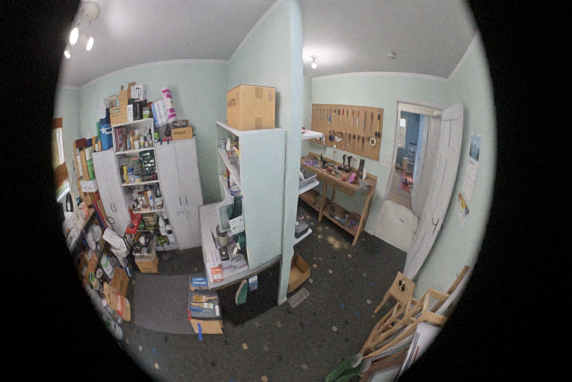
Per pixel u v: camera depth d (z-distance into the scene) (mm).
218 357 380
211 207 1365
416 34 469
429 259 407
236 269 750
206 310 711
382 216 2179
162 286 826
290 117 736
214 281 616
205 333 581
